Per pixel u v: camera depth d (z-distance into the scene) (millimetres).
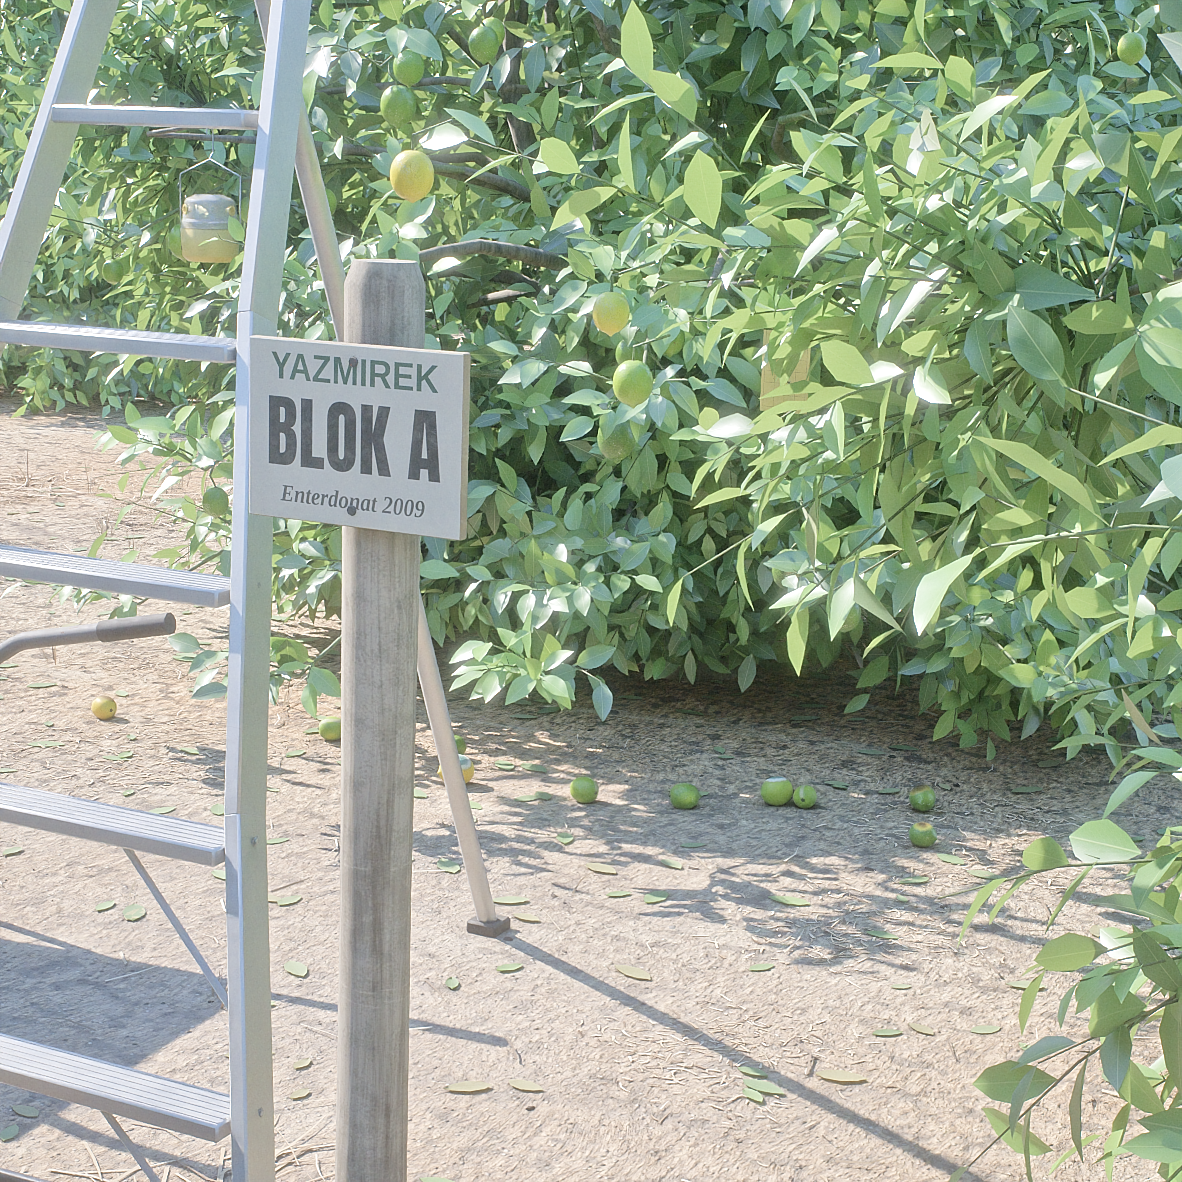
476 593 5331
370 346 1827
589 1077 3172
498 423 5092
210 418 5622
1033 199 2573
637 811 4467
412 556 1897
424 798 4506
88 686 5337
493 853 4168
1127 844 2440
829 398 2674
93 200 4967
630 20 3028
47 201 2775
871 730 5181
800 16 4477
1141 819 4541
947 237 2641
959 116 2889
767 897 3973
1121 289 2628
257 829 2461
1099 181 4545
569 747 4935
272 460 1892
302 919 3778
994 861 4232
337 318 3097
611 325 2870
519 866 4099
